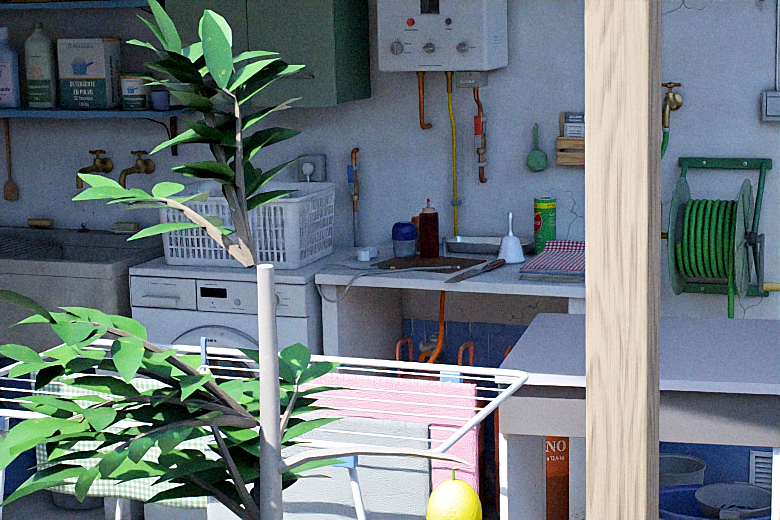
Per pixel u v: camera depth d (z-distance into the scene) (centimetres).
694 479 432.2
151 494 295.5
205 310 443.4
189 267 448.3
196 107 147.9
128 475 161.9
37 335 467.4
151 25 148.3
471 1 430.8
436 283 413.8
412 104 466.9
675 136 437.4
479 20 430.9
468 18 432.0
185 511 459.7
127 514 469.2
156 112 477.2
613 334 206.4
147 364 152.0
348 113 475.8
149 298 446.9
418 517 258.3
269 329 149.4
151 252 473.9
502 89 454.9
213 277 440.2
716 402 307.6
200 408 145.6
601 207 203.8
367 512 262.2
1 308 470.4
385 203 476.5
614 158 201.9
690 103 434.0
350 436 260.7
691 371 312.8
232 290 438.5
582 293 398.2
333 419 166.3
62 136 518.5
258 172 153.5
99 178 166.1
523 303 464.8
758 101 426.5
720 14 426.2
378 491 260.8
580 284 402.0
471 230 467.0
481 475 457.9
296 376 174.2
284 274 433.0
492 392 474.1
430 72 462.8
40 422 133.9
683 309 445.7
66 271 457.9
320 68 446.1
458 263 436.2
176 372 169.5
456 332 475.2
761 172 425.3
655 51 201.5
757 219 416.3
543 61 448.5
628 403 207.4
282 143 486.6
